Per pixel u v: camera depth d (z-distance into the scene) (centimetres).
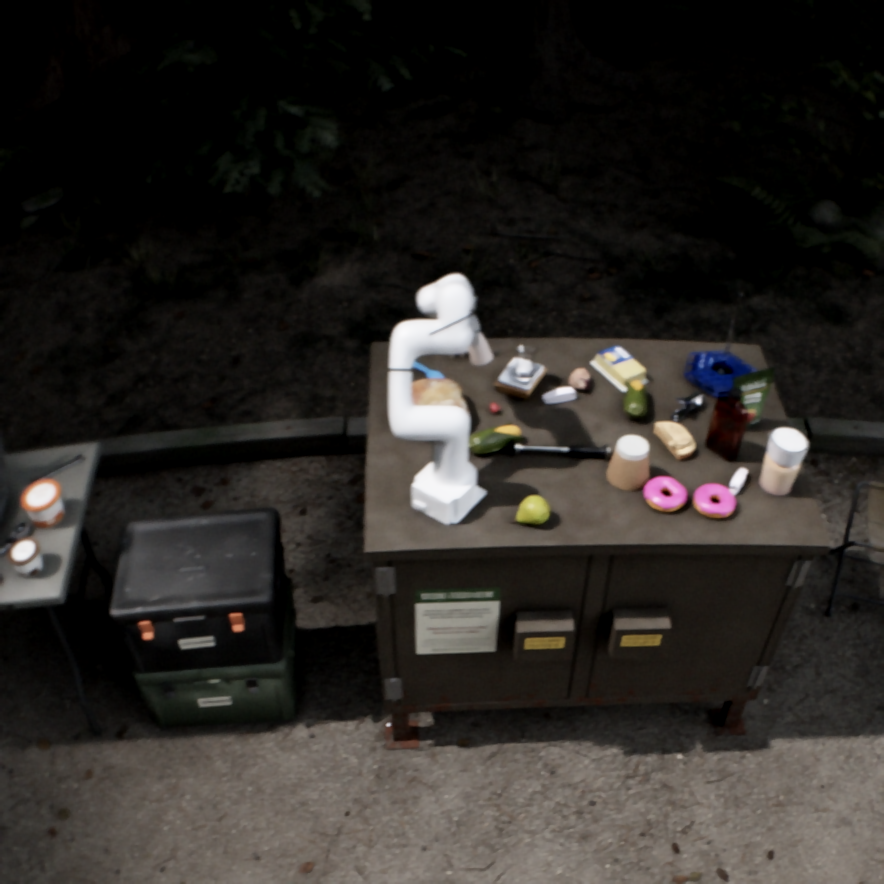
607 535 249.8
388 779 321.8
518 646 275.9
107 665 334.3
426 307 228.2
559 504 253.7
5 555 261.6
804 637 360.2
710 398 278.4
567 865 312.5
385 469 255.9
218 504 372.0
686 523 253.8
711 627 287.3
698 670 305.0
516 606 272.0
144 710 327.3
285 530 366.8
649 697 315.0
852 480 401.9
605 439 266.5
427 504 245.9
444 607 269.4
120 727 323.1
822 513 390.8
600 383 277.7
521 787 323.5
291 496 375.6
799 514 258.9
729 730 338.5
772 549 254.6
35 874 296.7
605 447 259.7
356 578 358.4
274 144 400.5
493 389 273.4
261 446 378.3
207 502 371.8
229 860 304.9
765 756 335.6
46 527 266.2
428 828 314.9
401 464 257.1
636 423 270.5
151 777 315.9
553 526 250.0
